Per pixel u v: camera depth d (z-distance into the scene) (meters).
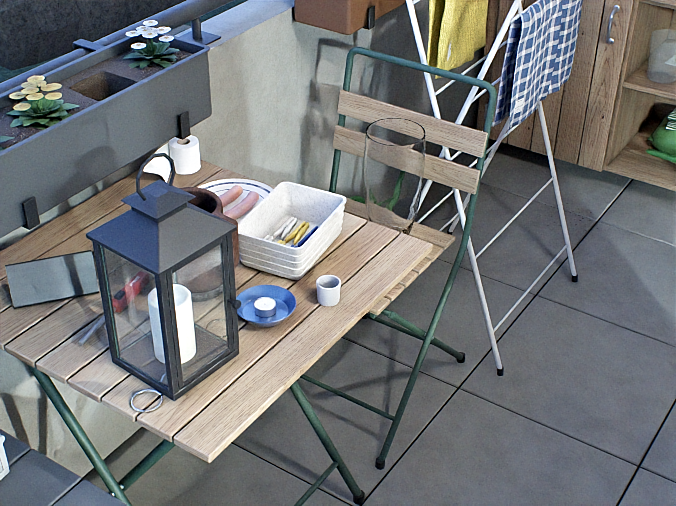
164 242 1.423
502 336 2.820
